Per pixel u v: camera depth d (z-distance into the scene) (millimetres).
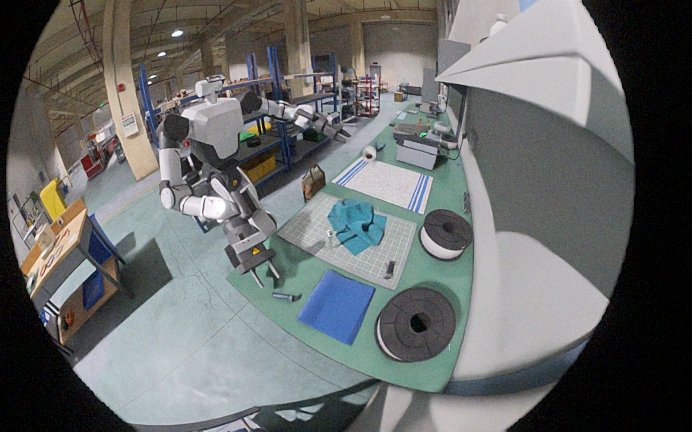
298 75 2310
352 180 909
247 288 451
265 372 637
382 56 11590
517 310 130
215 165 761
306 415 375
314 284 467
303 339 326
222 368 601
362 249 556
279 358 737
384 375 221
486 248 390
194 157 1689
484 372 90
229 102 705
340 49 13012
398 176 910
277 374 633
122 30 1269
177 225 1782
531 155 240
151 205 2124
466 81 122
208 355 660
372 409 325
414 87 11543
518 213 266
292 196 2216
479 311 260
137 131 2639
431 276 434
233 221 471
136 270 1116
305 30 6076
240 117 762
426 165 945
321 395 510
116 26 1065
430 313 294
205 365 582
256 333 883
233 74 12600
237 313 1002
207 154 704
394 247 549
